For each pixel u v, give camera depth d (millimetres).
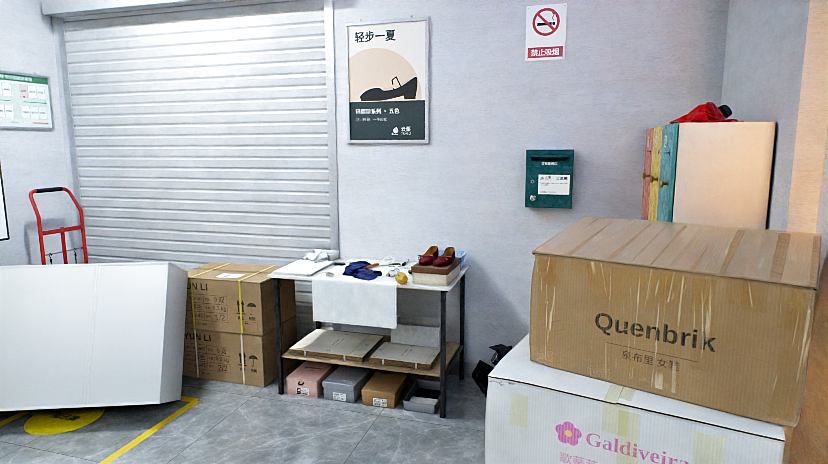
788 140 1906
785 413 1175
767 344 1178
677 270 1269
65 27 3991
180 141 3846
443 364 2906
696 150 2092
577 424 1356
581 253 1437
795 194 1871
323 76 3456
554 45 3029
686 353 1282
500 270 3316
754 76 2307
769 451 1149
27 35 3856
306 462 2548
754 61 2316
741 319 1202
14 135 3798
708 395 1264
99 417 2977
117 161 4036
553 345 1488
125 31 3843
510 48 3103
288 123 3583
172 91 3809
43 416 2988
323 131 3513
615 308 1371
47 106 4019
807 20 1788
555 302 1469
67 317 2913
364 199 3507
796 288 1136
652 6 2862
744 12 2488
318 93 3484
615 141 3015
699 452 1219
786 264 1242
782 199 1938
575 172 3102
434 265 2917
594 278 1395
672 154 2120
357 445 2691
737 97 2543
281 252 3741
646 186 2829
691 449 1226
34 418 2966
